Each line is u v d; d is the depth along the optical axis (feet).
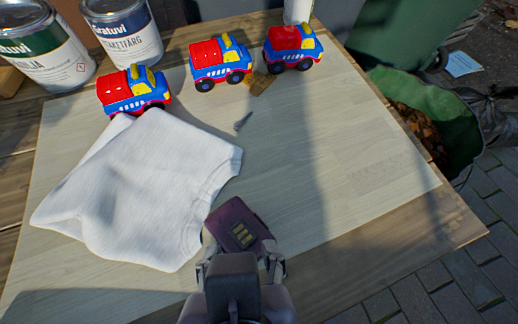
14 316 0.768
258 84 1.335
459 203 1.030
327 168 1.098
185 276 0.841
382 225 0.972
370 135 1.202
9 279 0.818
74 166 1.052
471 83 5.000
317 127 1.216
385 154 1.146
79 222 0.896
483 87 4.946
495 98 3.001
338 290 0.840
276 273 0.474
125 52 1.261
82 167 0.871
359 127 1.226
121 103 1.050
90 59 1.346
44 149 1.092
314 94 1.332
